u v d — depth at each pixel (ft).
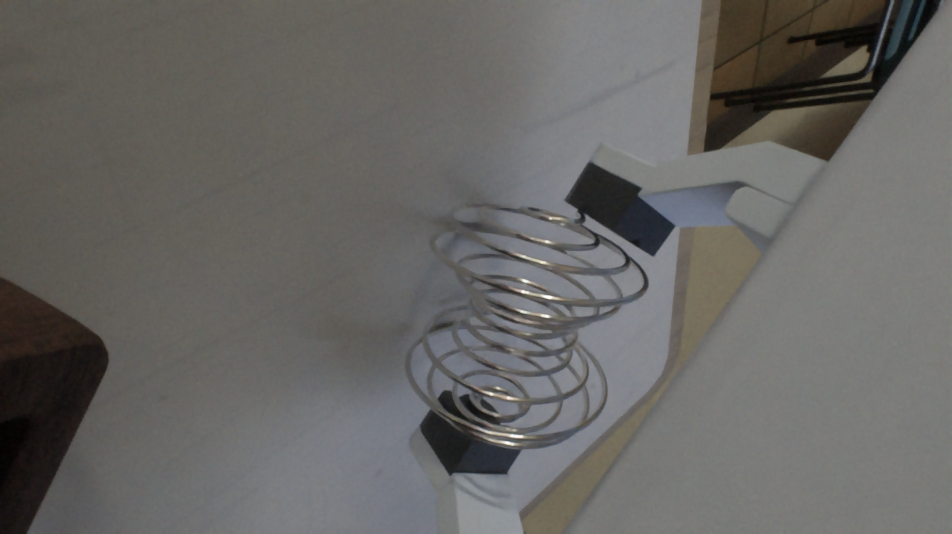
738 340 0.246
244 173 0.288
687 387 0.256
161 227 0.273
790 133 5.207
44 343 0.196
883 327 0.211
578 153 0.460
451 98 0.352
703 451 0.241
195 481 0.355
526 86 0.389
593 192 0.363
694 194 0.319
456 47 0.338
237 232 0.300
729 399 0.240
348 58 0.297
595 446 0.776
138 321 0.286
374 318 0.393
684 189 0.316
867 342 0.213
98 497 0.316
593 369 0.659
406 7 0.305
